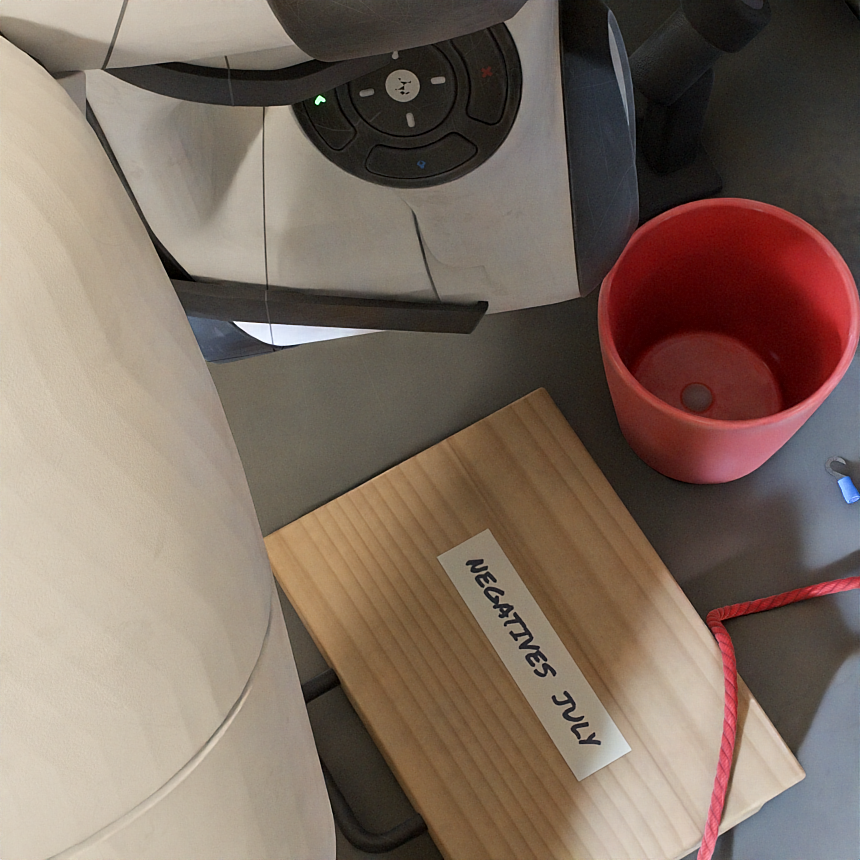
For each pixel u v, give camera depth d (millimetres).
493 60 576
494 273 664
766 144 965
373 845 790
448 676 811
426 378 914
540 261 660
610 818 788
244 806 322
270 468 895
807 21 994
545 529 836
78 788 290
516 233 646
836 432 904
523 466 848
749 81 979
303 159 660
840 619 869
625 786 793
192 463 294
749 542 883
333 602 823
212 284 672
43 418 264
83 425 270
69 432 268
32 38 297
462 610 822
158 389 285
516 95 584
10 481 263
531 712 805
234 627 310
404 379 913
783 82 979
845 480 889
